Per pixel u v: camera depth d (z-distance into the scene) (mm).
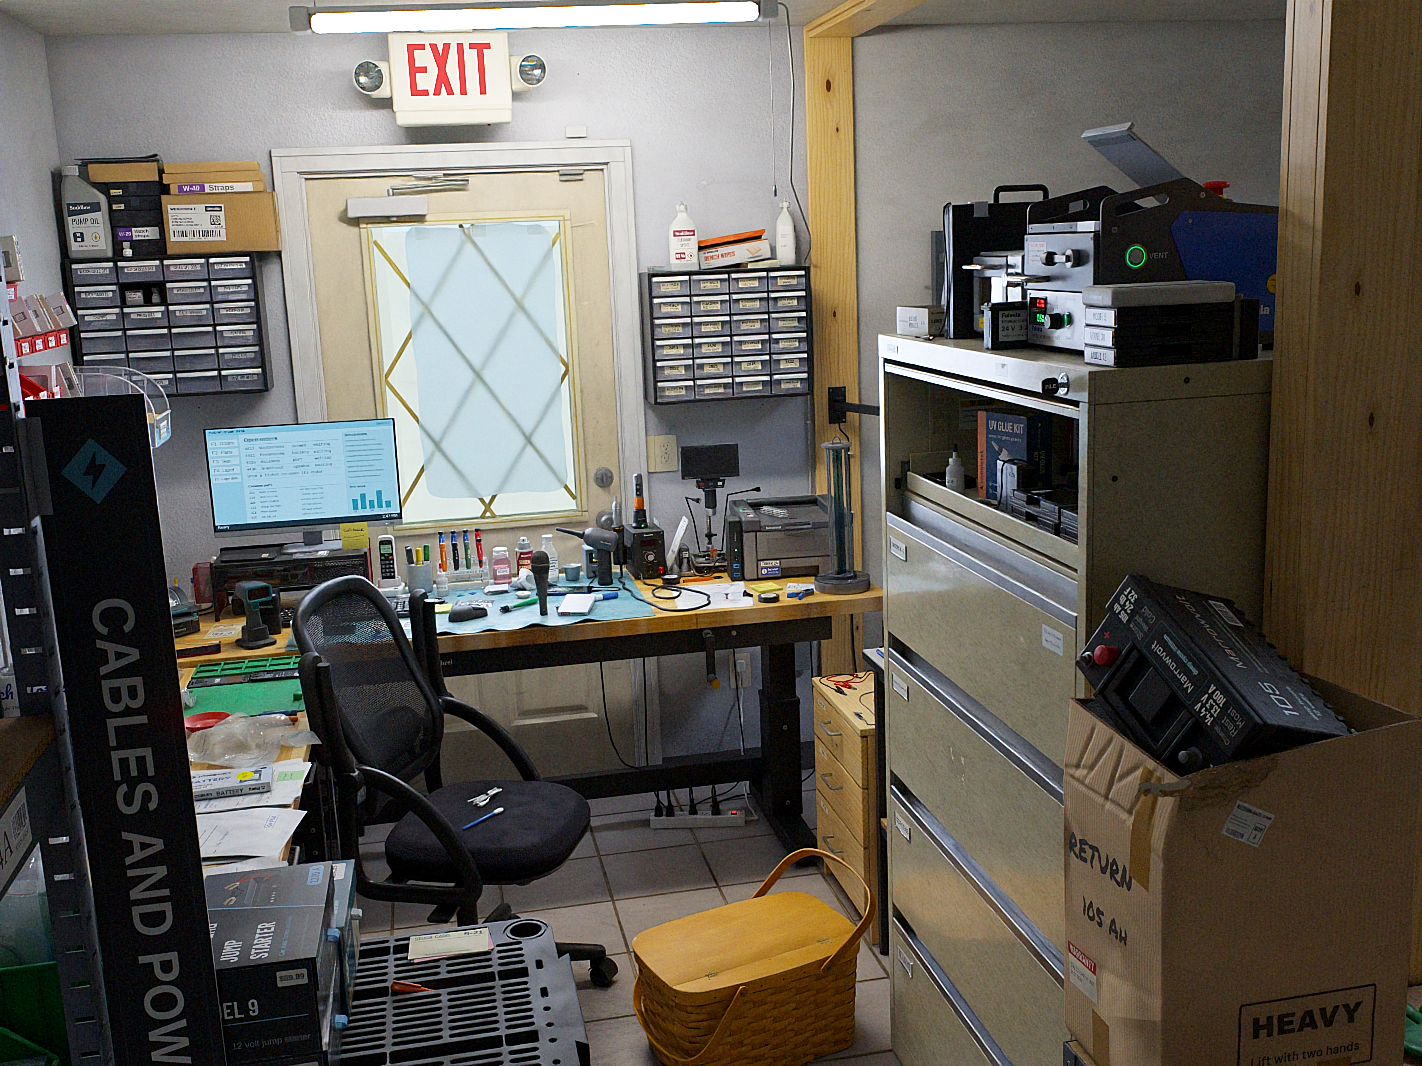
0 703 2588
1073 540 2211
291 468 3984
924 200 4545
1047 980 2260
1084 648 1949
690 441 4538
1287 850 1711
